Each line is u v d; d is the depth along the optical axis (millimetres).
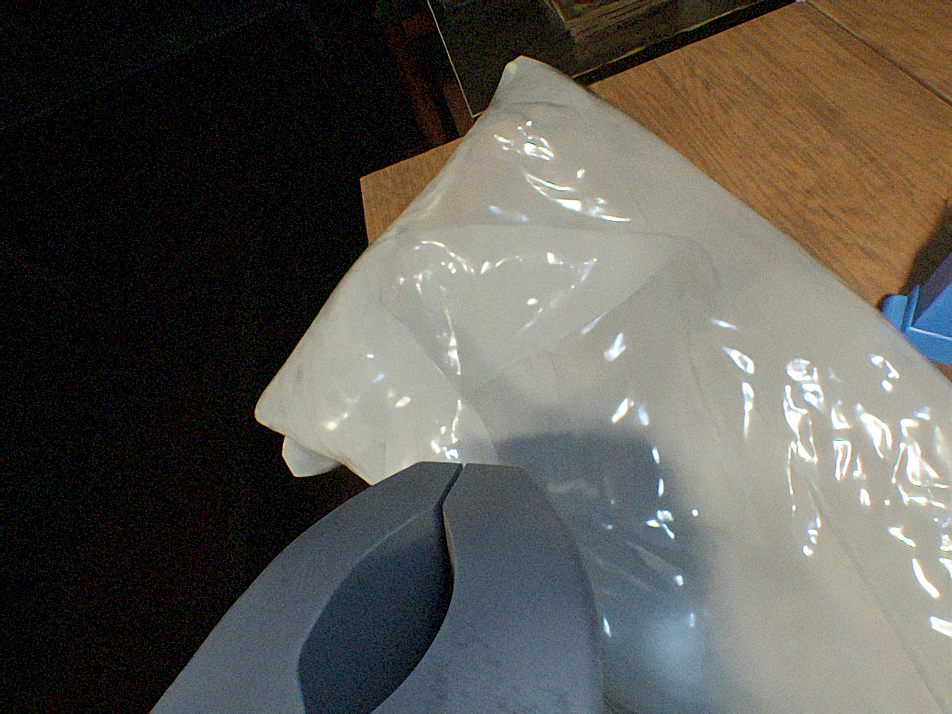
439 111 1752
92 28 2572
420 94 1349
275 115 2063
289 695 74
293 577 94
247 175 1888
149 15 2349
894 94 283
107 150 2340
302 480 1147
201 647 82
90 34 2529
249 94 2230
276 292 1502
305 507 1110
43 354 1667
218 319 1514
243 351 1413
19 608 1183
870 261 237
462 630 81
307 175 1774
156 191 2013
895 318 207
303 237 1601
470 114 736
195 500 1202
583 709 69
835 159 272
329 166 1765
